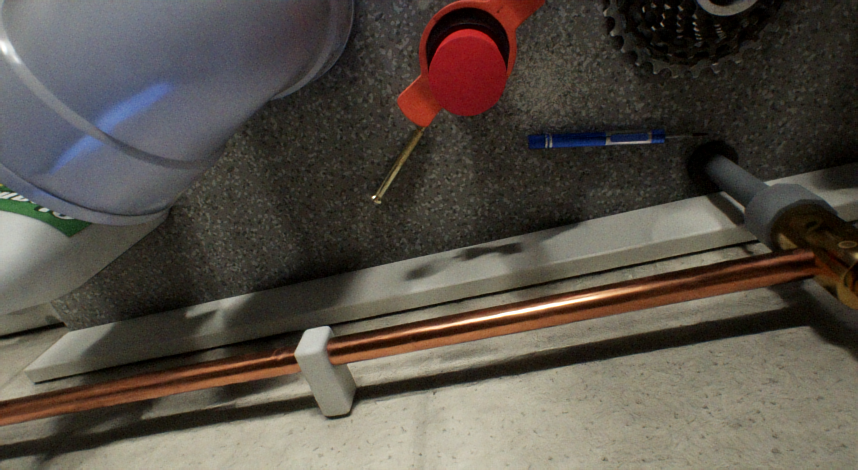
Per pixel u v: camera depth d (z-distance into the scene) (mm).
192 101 212
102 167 215
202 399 325
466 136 344
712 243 312
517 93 330
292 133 351
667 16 284
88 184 219
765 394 215
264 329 365
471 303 339
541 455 219
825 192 311
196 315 401
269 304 384
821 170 335
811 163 337
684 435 209
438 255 379
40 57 193
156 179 232
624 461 206
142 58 197
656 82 321
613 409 230
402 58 325
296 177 366
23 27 194
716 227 310
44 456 318
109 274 414
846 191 305
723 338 250
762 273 223
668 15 284
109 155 211
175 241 396
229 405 312
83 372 397
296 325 362
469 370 281
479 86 202
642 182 350
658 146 338
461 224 373
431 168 356
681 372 238
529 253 345
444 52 198
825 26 301
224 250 397
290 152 358
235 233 389
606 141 329
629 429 218
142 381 281
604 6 304
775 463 188
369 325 349
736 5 265
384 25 317
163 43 198
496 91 203
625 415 225
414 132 340
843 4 296
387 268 383
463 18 259
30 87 194
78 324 440
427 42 272
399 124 344
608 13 302
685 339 256
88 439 321
